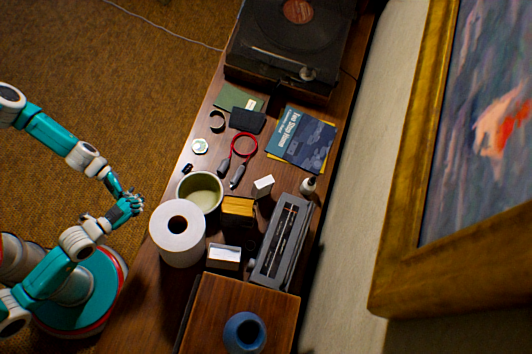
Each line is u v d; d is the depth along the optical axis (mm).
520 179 368
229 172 1267
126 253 1918
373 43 1515
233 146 1284
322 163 1315
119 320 1085
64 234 904
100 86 2184
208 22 2421
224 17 2450
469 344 389
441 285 384
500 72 469
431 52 689
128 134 2116
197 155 1271
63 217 1933
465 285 348
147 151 2100
